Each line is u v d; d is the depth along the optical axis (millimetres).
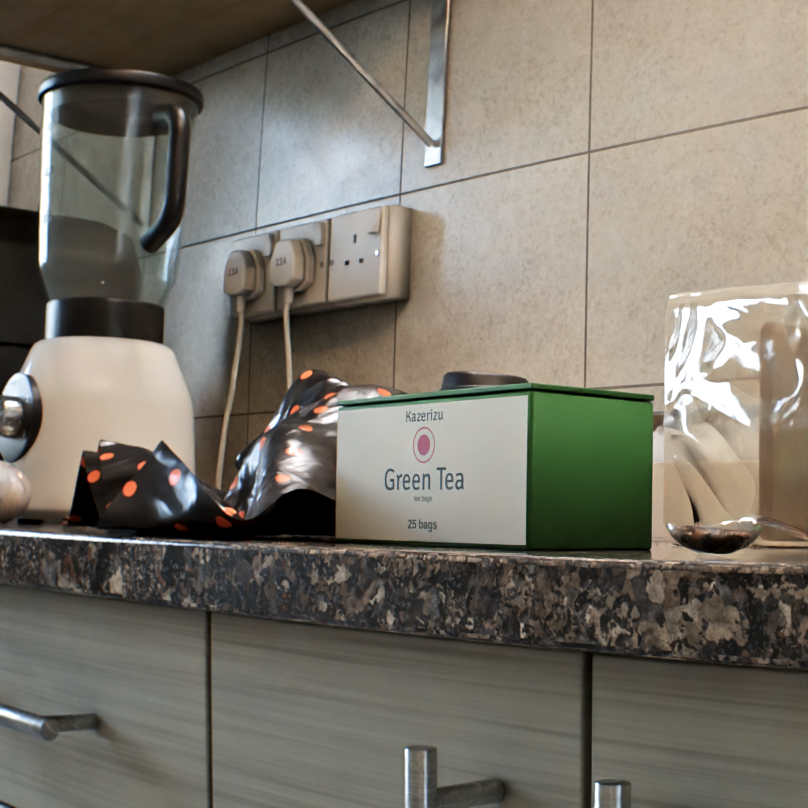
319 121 1478
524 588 477
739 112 1121
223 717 658
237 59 1595
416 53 1382
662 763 487
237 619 654
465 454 596
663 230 1164
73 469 1068
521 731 530
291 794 621
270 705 634
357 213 1367
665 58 1174
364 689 591
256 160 1550
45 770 781
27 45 1541
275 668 632
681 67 1162
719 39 1139
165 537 662
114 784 726
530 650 530
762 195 1102
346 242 1375
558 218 1241
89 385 1080
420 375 1344
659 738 488
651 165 1176
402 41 1398
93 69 1100
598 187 1213
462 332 1310
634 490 609
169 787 689
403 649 576
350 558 538
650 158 1178
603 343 1198
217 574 596
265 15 1488
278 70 1537
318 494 751
